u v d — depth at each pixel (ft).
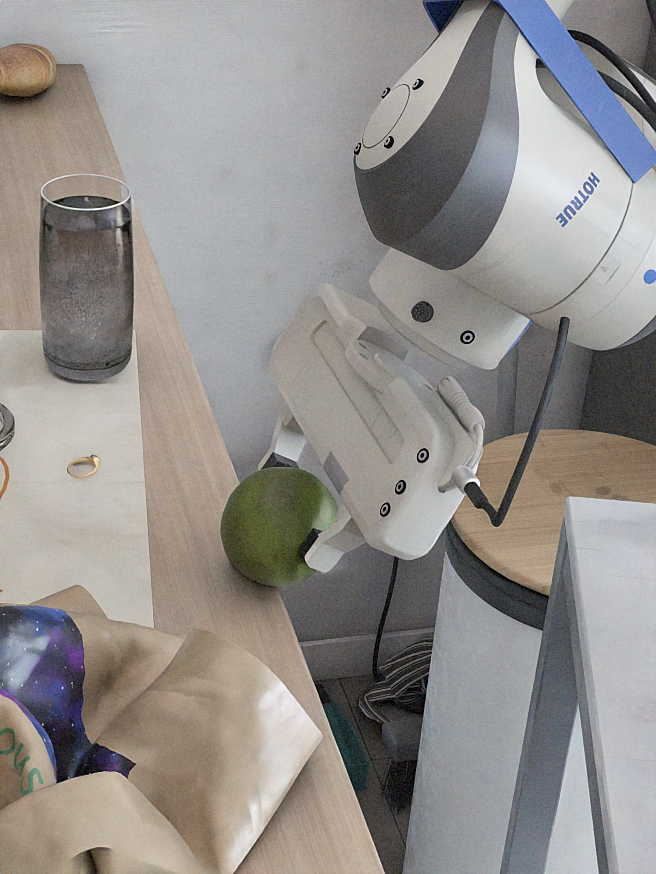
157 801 2.602
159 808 2.598
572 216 2.442
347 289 6.466
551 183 2.418
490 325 2.849
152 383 3.818
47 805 2.323
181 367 3.893
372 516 2.821
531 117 2.413
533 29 2.444
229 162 6.043
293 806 2.666
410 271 2.851
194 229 6.154
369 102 6.057
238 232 6.208
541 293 2.521
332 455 2.983
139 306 4.149
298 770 2.666
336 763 2.760
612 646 3.186
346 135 6.105
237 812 2.557
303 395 3.138
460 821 5.623
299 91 5.963
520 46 2.441
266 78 5.903
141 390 3.787
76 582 3.140
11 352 3.896
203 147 5.984
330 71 5.952
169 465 3.520
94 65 5.714
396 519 2.780
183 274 6.244
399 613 7.460
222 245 6.220
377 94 6.048
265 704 2.649
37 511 3.335
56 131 5.134
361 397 2.993
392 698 7.332
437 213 2.386
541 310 2.564
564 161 2.430
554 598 3.695
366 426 2.936
